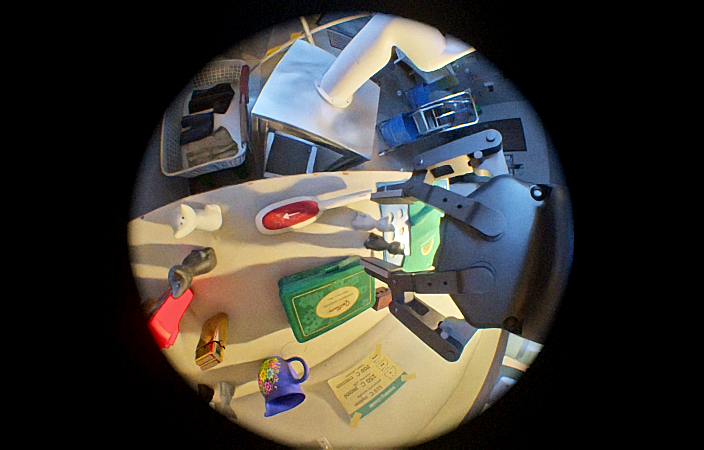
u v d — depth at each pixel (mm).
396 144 1264
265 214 210
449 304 492
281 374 201
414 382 252
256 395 219
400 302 90
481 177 3083
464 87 1691
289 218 233
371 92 370
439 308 490
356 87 257
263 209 213
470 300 54
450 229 67
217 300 186
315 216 266
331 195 300
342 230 330
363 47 139
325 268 290
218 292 187
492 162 51
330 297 263
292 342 287
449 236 67
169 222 126
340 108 321
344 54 167
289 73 217
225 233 190
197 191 595
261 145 358
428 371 271
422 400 195
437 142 2346
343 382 287
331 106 305
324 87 262
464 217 57
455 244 64
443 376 240
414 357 328
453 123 1739
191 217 98
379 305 382
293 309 219
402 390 239
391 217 430
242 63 277
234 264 204
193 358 136
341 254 338
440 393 197
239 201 198
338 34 778
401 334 424
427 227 574
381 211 395
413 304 96
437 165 75
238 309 210
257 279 231
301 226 258
